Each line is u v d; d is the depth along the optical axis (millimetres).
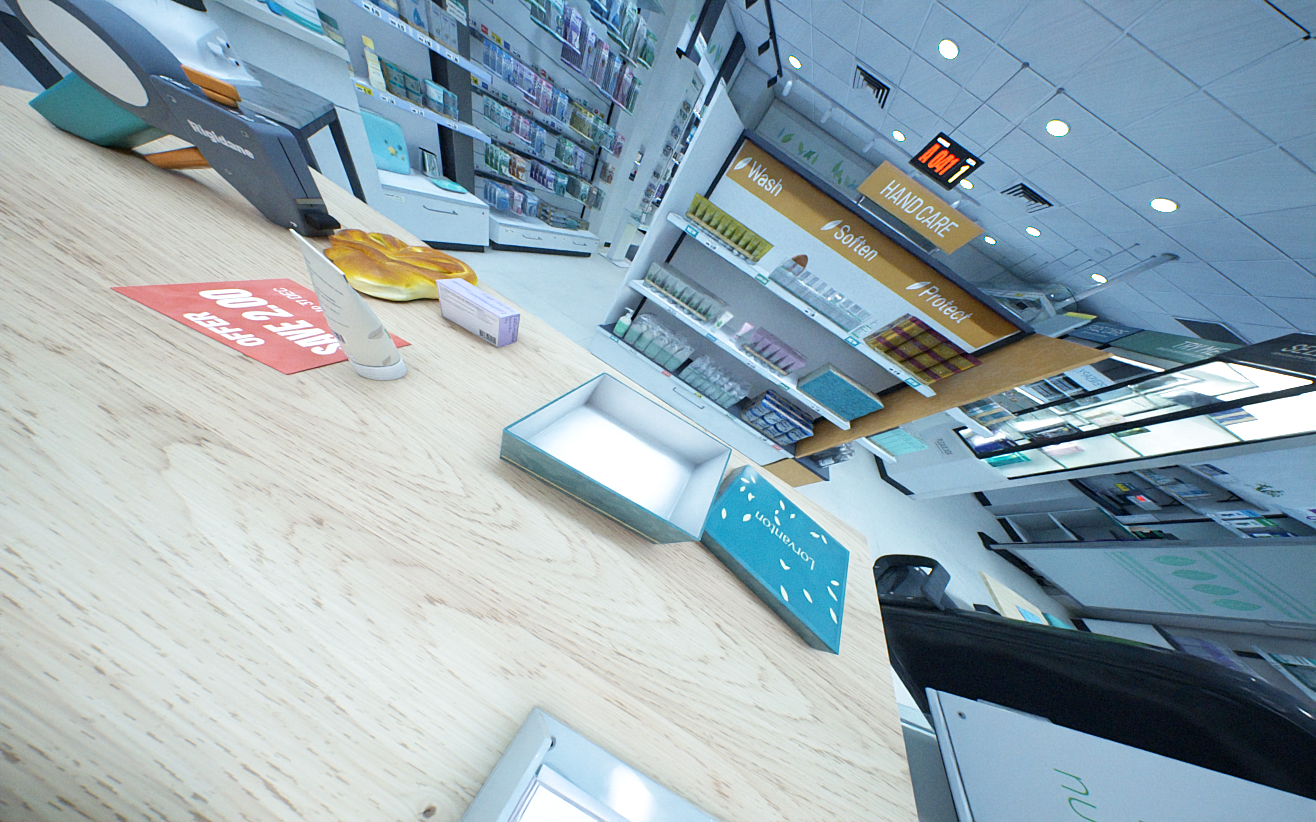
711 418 1616
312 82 933
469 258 1907
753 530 298
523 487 240
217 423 178
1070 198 2606
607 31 1612
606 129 2044
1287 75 1247
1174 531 2672
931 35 2055
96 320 184
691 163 930
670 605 231
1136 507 2982
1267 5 1125
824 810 188
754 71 3947
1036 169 2546
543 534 223
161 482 151
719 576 270
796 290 1050
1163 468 3073
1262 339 2700
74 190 233
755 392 1726
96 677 111
